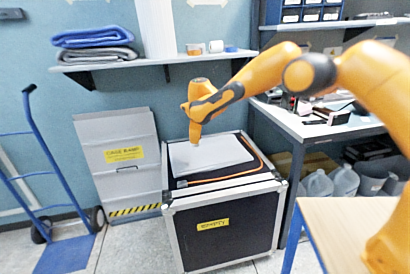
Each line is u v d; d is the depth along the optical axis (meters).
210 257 1.107
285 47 0.533
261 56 0.582
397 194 1.511
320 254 0.553
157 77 1.290
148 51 1.002
